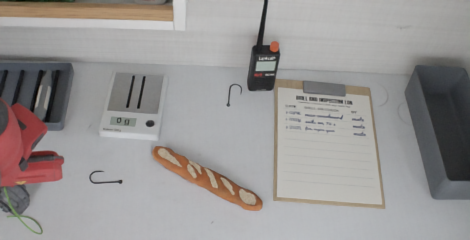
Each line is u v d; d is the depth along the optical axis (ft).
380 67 3.854
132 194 3.132
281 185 3.227
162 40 3.596
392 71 3.893
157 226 3.017
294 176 3.274
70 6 2.265
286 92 3.693
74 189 3.120
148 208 3.084
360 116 3.610
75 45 3.620
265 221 3.088
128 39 3.582
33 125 2.367
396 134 3.558
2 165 2.020
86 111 3.486
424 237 3.088
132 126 3.359
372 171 3.337
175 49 3.675
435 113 3.686
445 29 3.512
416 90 3.532
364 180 3.291
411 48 3.677
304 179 3.265
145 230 2.995
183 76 3.739
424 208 3.213
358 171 3.330
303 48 3.678
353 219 3.135
